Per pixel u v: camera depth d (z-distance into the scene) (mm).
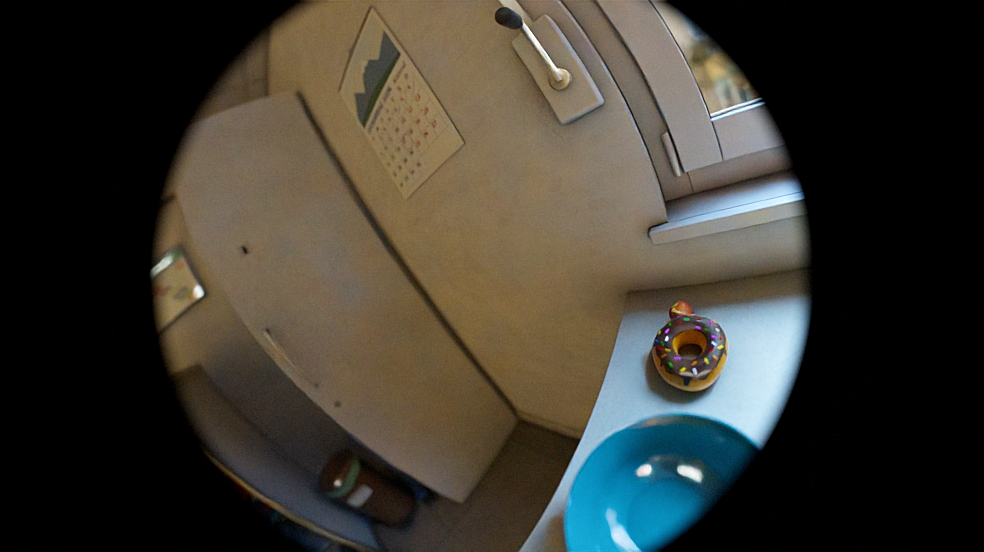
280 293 587
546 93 263
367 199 795
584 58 225
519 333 704
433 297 929
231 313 806
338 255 729
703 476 107
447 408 912
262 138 560
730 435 97
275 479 560
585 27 246
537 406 986
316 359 629
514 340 748
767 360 143
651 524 103
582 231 390
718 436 106
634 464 150
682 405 181
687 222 256
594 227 371
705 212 246
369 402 713
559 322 565
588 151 305
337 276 718
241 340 820
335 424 1049
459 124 402
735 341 189
